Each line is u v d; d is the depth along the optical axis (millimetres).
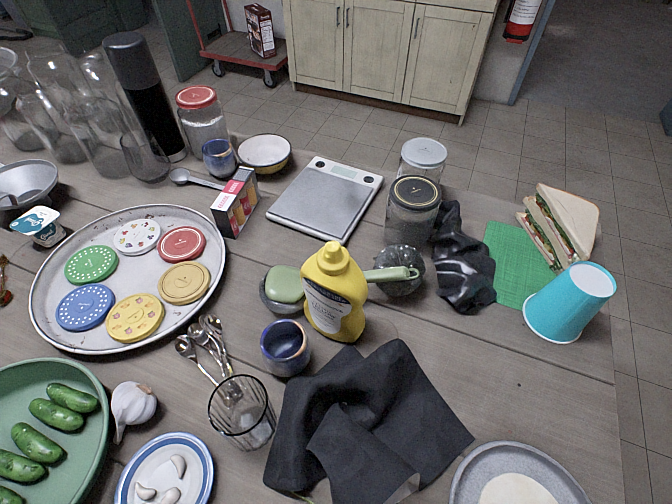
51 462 432
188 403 487
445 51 2035
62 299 575
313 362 524
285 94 2620
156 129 746
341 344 542
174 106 2509
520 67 2344
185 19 2556
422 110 2394
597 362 526
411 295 598
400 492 423
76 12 2888
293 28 2271
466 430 466
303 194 716
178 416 477
